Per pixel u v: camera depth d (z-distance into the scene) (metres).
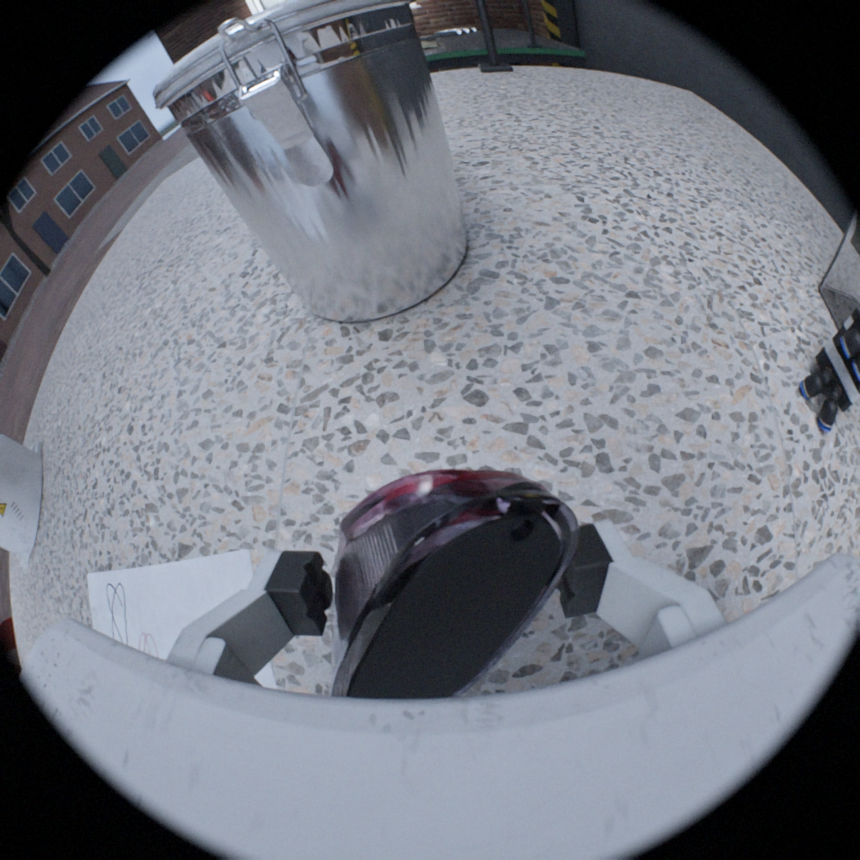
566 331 0.183
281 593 0.074
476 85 0.389
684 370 0.160
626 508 0.143
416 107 0.113
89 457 0.241
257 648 0.070
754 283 0.168
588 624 0.128
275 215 0.137
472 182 0.255
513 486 0.060
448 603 0.063
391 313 0.206
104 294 0.387
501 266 0.210
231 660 0.057
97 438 0.247
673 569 0.127
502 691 0.124
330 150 0.110
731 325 0.162
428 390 0.186
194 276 0.297
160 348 0.264
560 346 0.180
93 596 0.182
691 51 0.469
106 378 0.279
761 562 0.112
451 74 0.447
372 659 0.065
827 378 0.109
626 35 0.783
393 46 0.082
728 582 0.115
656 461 0.147
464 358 0.189
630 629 0.065
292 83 0.079
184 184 0.498
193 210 0.393
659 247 0.194
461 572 0.060
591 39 1.132
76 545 0.207
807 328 0.145
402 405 0.186
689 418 0.150
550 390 0.172
